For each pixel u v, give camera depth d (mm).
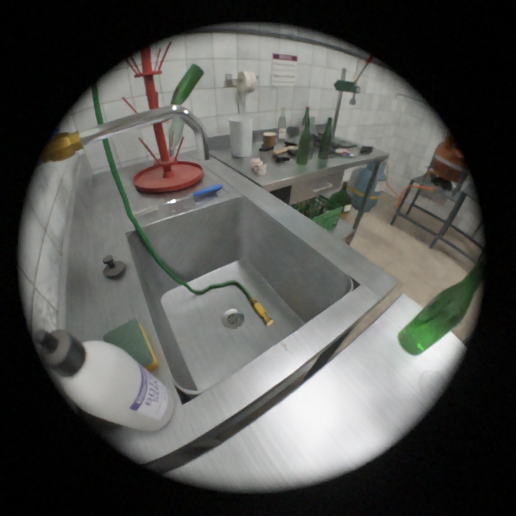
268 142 1267
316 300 623
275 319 752
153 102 671
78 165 737
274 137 1254
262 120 1320
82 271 395
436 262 1750
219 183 839
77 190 576
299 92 1328
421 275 1635
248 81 998
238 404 289
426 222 2244
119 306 410
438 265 1721
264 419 290
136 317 393
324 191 1160
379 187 2099
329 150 1201
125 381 170
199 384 590
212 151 1230
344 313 402
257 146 1307
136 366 199
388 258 1788
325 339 364
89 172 900
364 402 301
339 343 660
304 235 586
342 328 379
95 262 503
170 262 760
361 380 327
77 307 308
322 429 277
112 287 445
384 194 2729
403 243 1947
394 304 438
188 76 941
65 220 447
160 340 375
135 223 590
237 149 1109
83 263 418
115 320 386
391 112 2010
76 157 783
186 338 696
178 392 309
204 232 767
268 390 306
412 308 428
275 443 266
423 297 1469
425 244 1941
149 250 646
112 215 668
